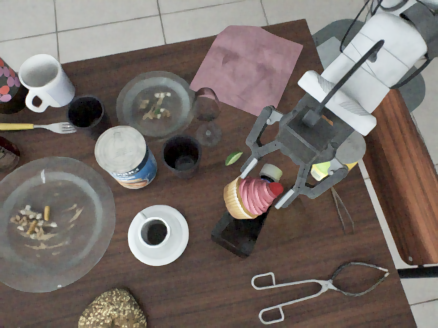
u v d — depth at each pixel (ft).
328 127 1.056
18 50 5.472
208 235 2.135
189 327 1.979
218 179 2.244
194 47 2.553
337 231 2.134
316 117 0.992
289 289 2.035
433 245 2.071
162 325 1.983
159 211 2.146
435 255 2.069
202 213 2.177
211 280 2.055
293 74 2.475
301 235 2.129
